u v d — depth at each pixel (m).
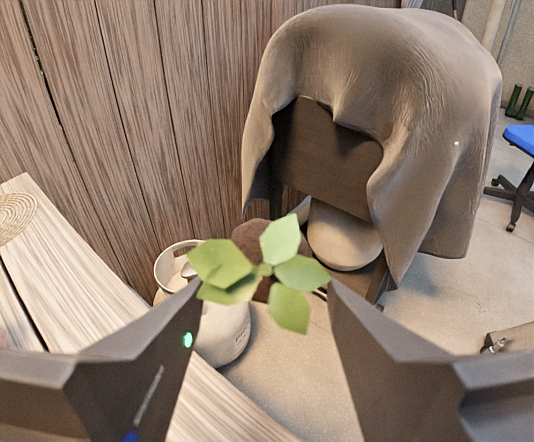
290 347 1.098
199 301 0.115
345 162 0.759
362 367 0.087
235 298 0.102
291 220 0.127
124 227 0.846
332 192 0.837
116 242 0.844
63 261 0.274
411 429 0.060
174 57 0.733
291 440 0.167
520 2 2.399
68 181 0.657
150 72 0.702
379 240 1.048
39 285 0.250
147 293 1.036
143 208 0.874
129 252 0.898
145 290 1.022
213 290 0.105
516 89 3.052
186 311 0.100
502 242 1.518
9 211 0.330
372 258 1.104
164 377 0.084
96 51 0.574
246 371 1.024
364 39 0.534
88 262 0.274
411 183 0.649
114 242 0.838
